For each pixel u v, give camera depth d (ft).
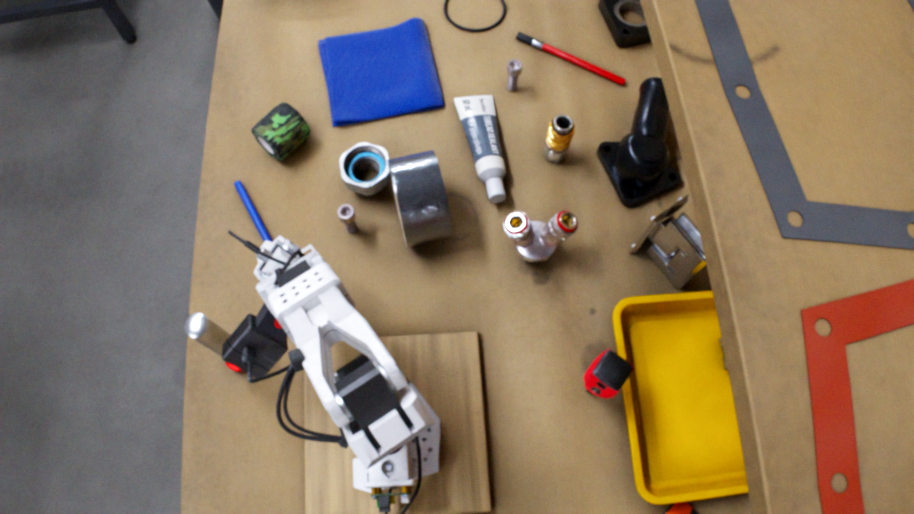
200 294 2.201
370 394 1.236
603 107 2.483
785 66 1.048
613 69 2.552
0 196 5.648
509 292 2.207
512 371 2.108
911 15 1.109
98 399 4.959
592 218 2.308
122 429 4.874
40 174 5.731
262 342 1.712
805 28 1.082
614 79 2.506
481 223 2.300
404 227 2.037
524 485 1.975
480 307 2.187
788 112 1.012
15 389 4.972
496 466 1.997
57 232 5.505
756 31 1.075
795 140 0.992
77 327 5.180
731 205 0.948
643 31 2.539
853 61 1.058
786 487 0.797
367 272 2.232
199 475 1.978
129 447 4.823
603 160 2.357
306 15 2.656
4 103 6.054
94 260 5.405
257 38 2.612
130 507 4.653
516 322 2.168
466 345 2.098
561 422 2.047
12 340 5.129
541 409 2.062
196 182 5.682
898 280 0.904
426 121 2.455
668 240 2.080
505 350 2.133
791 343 0.869
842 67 1.051
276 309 1.462
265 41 2.605
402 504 1.916
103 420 4.897
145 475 4.747
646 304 2.102
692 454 1.997
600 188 2.353
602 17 2.654
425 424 1.251
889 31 1.089
